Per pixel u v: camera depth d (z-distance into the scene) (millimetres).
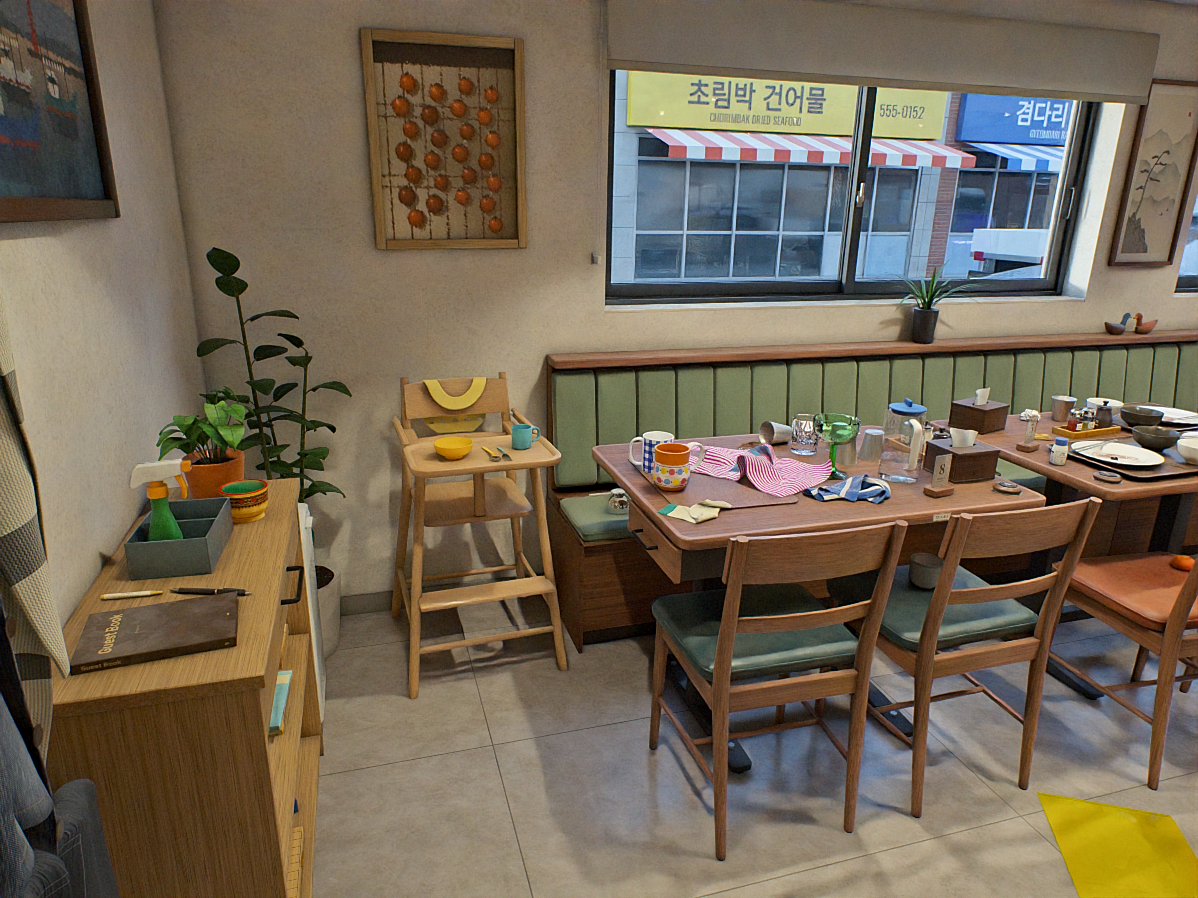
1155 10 2973
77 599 1257
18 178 1132
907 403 1990
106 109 1606
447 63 2322
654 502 1859
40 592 786
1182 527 2569
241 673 1077
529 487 2815
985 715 2264
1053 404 2634
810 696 1728
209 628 1158
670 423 2746
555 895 1652
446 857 1743
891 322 3048
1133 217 3225
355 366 2514
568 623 2646
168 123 2164
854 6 2570
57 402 1235
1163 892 1675
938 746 2130
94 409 1402
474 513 2301
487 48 2341
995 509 1878
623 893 1659
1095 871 1728
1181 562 2157
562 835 1809
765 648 1753
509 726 2183
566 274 2623
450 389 2521
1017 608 1945
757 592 2007
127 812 1086
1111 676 2464
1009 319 3208
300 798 1814
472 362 2620
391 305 2490
